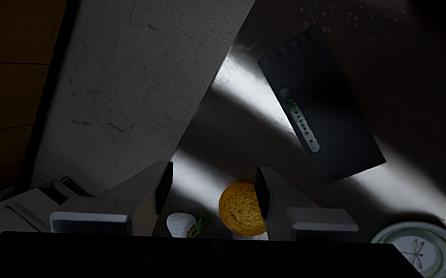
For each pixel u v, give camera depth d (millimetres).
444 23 241
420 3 243
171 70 1355
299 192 114
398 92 265
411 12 247
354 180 298
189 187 369
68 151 1717
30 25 1250
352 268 65
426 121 263
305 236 81
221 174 349
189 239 70
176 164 367
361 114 258
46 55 1410
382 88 269
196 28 1264
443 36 243
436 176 271
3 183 1682
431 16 243
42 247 61
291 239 82
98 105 1554
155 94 1416
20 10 1176
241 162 336
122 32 1394
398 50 257
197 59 1298
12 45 1235
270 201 117
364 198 299
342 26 267
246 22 296
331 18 269
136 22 1356
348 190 302
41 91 1516
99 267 57
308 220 83
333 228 82
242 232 320
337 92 261
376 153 262
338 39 271
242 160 335
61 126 1686
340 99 261
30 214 1398
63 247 62
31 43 1304
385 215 296
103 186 1689
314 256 68
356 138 265
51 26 1339
